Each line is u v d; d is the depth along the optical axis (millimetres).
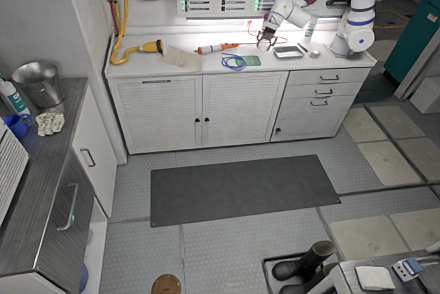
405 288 856
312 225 2005
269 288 1699
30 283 970
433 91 2820
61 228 1081
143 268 1739
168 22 2053
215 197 2120
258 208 2073
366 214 2091
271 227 1978
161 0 1929
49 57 1500
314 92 2107
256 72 1879
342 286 891
